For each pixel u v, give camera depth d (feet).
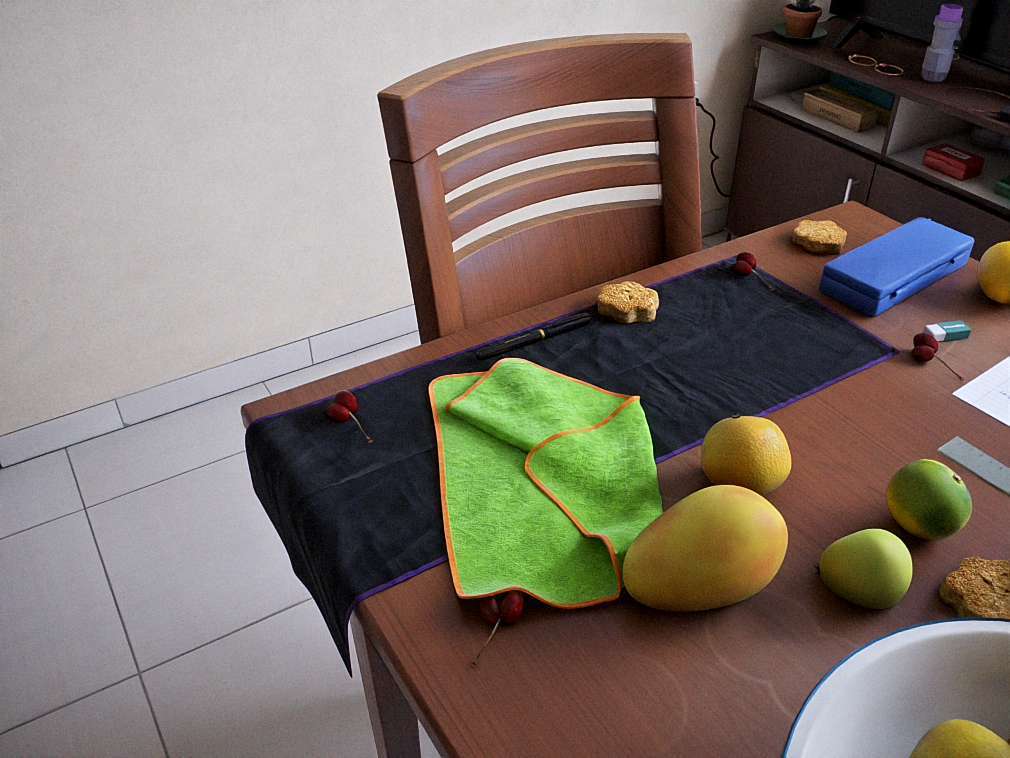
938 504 2.149
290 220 6.325
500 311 3.502
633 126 3.476
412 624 2.064
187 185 5.786
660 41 3.351
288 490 2.424
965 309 3.165
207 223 6.000
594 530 2.280
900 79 6.533
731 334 3.023
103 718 4.559
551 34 6.677
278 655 4.885
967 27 6.384
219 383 6.695
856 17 7.153
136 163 5.535
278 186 6.140
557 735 1.837
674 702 1.898
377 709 3.404
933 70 6.409
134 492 5.912
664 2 7.077
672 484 2.441
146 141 5.498
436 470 2.482
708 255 3.475
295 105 5.900
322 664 4.840
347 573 2.181
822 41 7.298
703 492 2.099
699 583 1.963
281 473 2.471
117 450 6.252
